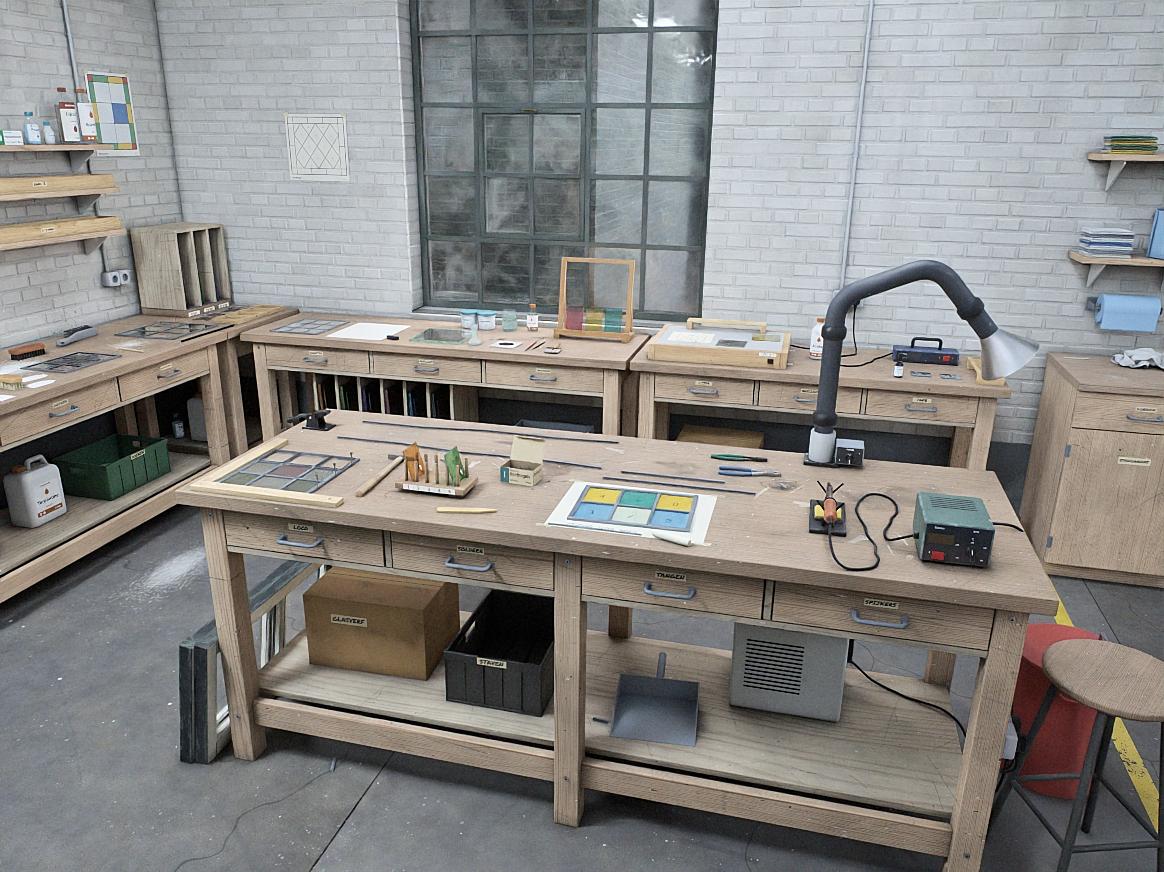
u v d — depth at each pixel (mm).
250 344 4705
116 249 4604
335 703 2637
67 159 4258
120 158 4578
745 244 4311
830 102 4025
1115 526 3740
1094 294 3992
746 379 3929
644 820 2490
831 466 2622
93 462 4288
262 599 2809
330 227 4844
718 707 2627
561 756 2396
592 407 4778
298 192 4827
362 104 4582
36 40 4029
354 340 4345
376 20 4430
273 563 3948
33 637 3350
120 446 4426
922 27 3839
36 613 3517
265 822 2466
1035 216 3956
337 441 2798
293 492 2361
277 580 2923
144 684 3074
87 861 2327
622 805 2544
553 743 2477
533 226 4717
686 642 3369
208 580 3791
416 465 2383
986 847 2409
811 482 2511
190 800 2544
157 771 2657
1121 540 3752
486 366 4231
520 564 2243
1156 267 3898
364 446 2756
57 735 2810
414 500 2355
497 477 2520
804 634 2496
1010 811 2539
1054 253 3982
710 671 2804
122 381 3820
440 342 4307
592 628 3457
